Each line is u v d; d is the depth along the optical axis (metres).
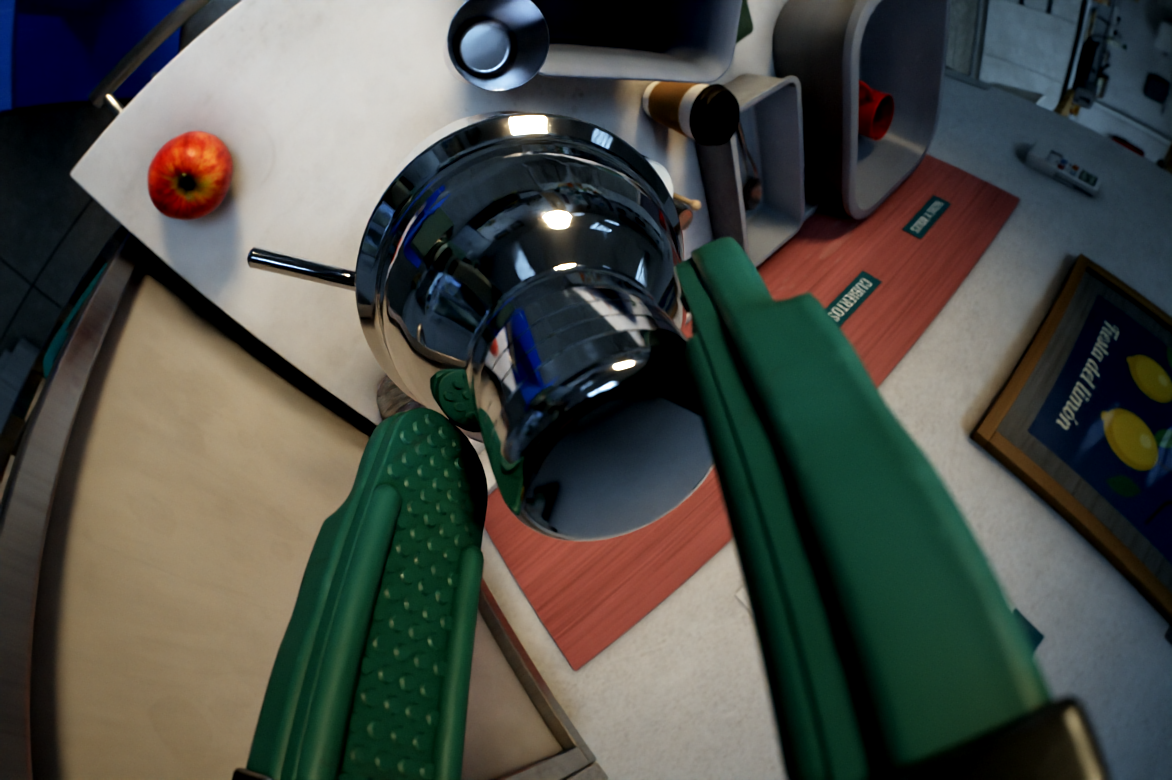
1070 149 0.595
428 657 0.065
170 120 0.233
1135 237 0.469
